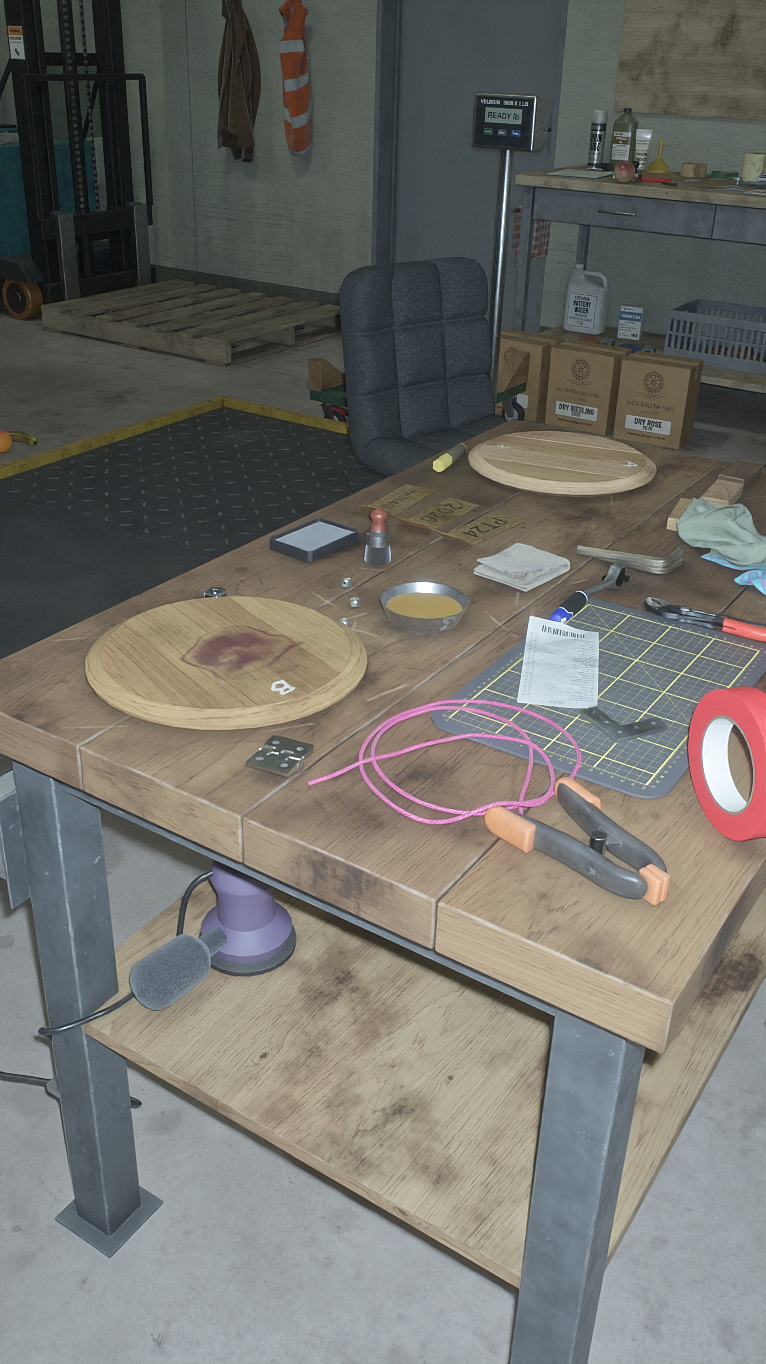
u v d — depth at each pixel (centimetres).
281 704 111.2
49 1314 143.9
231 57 602.6
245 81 607.7
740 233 446.7
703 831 98.7
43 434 454.2
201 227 669.3
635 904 90.1
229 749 107.8
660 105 508.2
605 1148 95.8
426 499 167.9
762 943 150.1
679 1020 84.5
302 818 98.6
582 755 108.0
